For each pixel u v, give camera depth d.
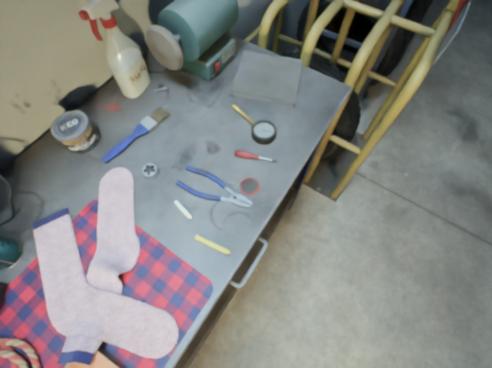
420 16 1.478
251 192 0.620
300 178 1.283
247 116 0.704
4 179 0.557
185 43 0.683
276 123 0.714
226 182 0.635
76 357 0.445
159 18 0.666
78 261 0.547
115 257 0.550
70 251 0.556
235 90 0.763
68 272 0.537
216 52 0.757
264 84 0.773
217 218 0.595
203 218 0.595
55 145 0.688
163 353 0.473
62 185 0.635
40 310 0.510
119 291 0.520
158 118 0.712
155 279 0.535
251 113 0.731
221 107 0.741
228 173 0.646
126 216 0.591
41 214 0.601
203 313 0.508
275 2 0.938
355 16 1.984
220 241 0.571
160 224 0.589
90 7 0.541
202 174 0.635
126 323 0.495
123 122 0.720
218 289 0.528
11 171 0.653
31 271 0.543
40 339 0.487
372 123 1.587
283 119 0.720
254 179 0.637
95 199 0.617
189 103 0.749
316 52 1.452
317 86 0.776
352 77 0.893
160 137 0.696
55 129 0.624
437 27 0.885
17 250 0.546
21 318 0.503
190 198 0.617
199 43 0.659
